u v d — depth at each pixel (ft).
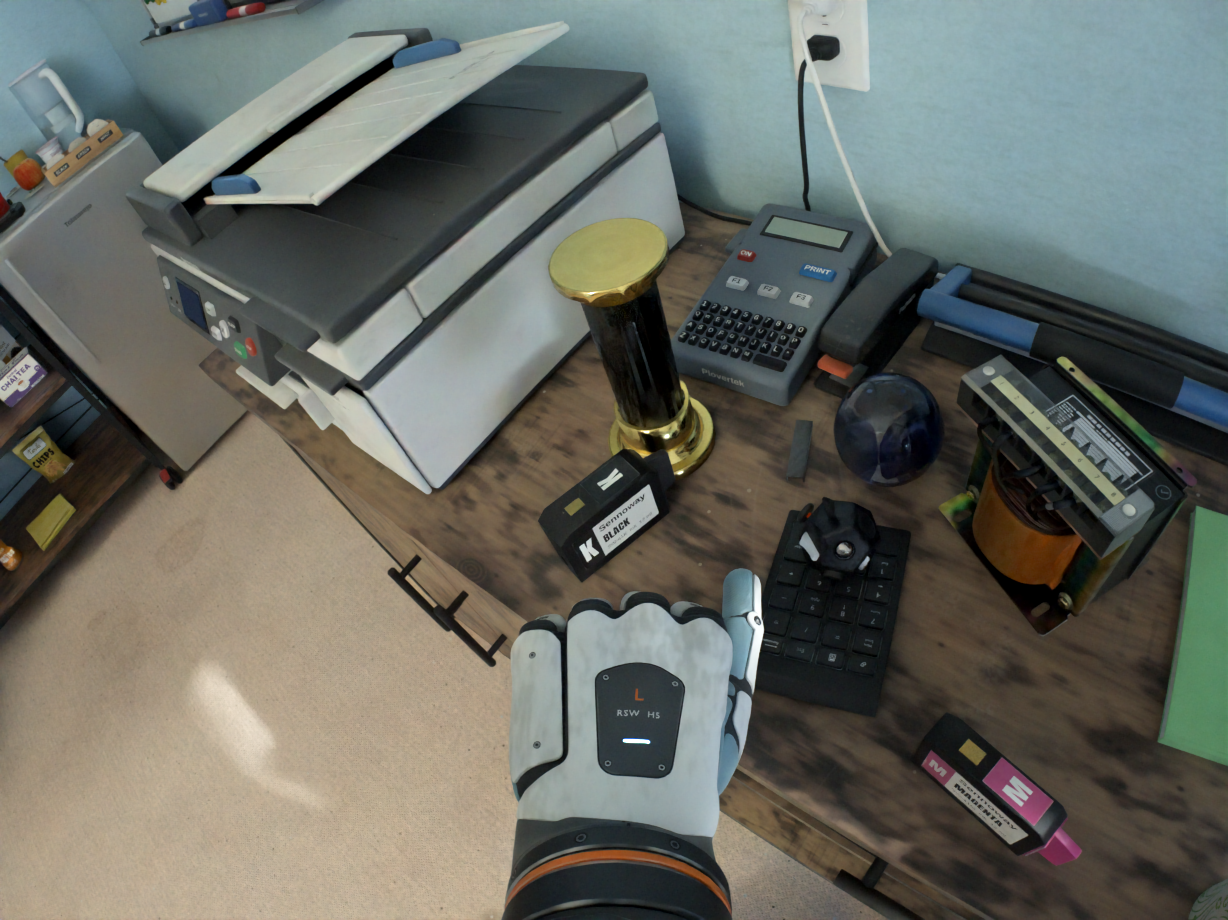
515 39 1.747
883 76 1.679
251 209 1.909
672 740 0.692
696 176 2.411
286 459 5.831
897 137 1.796
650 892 0.482
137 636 5.022
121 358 5.017
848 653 1.316
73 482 5.765
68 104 4.397
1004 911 1.014
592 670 0.750
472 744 3.944
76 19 4.735
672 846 0.535
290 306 1.485
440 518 1.832
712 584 1.543
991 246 1.856
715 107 2.118
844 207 2.107
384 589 4.759
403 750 4.005
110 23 4.724
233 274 1.671
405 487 1.928
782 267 1.924
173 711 4.513
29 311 4.282
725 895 0.543
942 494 1.537
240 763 4.157
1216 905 0.819
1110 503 1.033
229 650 4.736
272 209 1.859
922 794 1.175
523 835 0.612
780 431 1.750
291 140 1.980
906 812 1.164
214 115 4.789
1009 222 1.759
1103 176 1.475
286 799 3.944
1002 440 1.144
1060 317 1.528
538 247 1.778
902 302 1.699
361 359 1.491
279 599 4.917
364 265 1.506
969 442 1.600
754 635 0.904
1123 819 1.041
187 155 1.994
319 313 1.433
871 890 1.297
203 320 1.969
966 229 1.872
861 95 1.766
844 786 1.222
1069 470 1.068
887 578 1.413
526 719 0.712
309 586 4.926
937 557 1.450
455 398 1.763
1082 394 1.232
